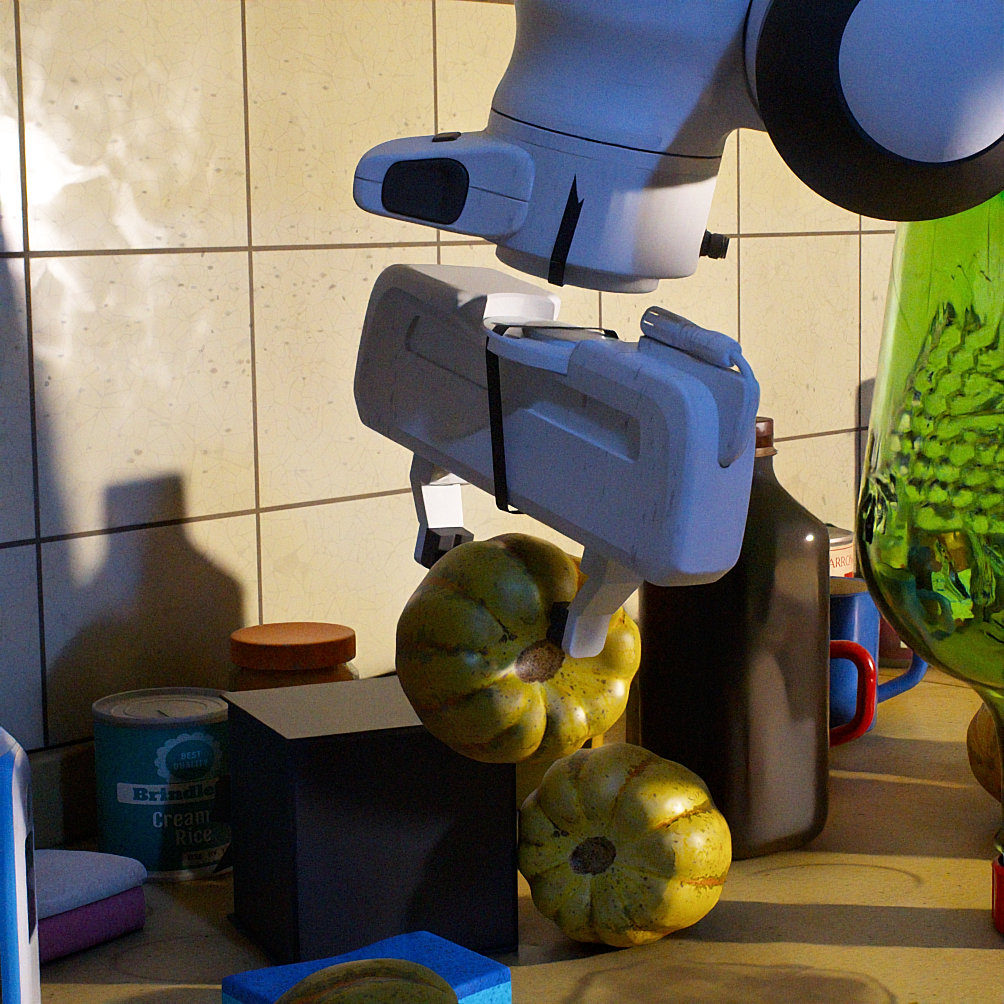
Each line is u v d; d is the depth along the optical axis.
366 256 1.348
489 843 1.002
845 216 1.703
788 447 1.671
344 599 1.354
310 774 0.966
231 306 1.275
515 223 0.809
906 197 0.728
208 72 1.252
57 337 1.191
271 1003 0.874
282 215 1.298
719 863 0.997
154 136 1.228
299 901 0.970
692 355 0.803
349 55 1.327
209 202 1.259
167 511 1.252
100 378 1.213
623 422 0.811
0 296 1.163
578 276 0.820
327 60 1.315
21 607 1.186
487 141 0.821
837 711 1.408
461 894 1.000
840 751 1.380
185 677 1.270
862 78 0.704
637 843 0.983
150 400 1.238
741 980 0.970
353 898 0.979
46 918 0.999
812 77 0.712
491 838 1.003
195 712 1.147
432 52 1.376
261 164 1.284
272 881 1.002
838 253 1.700
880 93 0.704
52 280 1.186
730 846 1.015
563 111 0.796
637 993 0.955
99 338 1.211
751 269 1.623
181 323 1.250
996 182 0.730
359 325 1.348
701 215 0.825
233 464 1.284
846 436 1.724
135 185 1.221
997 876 1.022
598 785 0.989
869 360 1.739
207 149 1.255
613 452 0.813
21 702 1.190
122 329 1.221
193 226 1.252
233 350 1.279
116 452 1.224
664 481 0.791
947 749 1.381
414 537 1.394
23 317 1.174
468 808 0.997
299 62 1.300
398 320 0.905
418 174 0.816
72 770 1.200
